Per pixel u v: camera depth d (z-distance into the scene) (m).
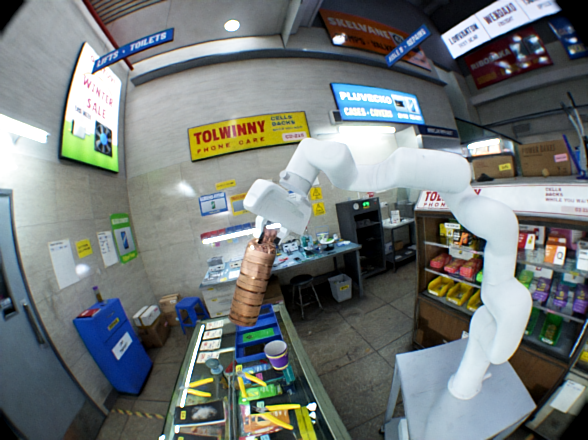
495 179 0.847
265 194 0.387
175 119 2.529
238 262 2.500
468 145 2.965
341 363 1.452
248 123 2.746
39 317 0.519
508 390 0.182
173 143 2.566
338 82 3.073
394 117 3.329
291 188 0.472
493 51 2.337
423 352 0.548
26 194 0.573
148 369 1.404
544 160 0.447
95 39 0.953
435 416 0.275
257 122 2.774
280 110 2.893
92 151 1.495
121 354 1.124
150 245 2.601
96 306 1.204
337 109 3.088
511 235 0.212
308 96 2.973
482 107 4.047
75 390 0.524
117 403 0.865
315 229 3.171
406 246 3.476
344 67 3.077
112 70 1.644
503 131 3.582
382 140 3.354
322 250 2.537
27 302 0.445
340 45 2.974
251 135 2.773
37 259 0.659
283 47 2.784
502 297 0.218
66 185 1.112
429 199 1.089
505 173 0.801
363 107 3.154
